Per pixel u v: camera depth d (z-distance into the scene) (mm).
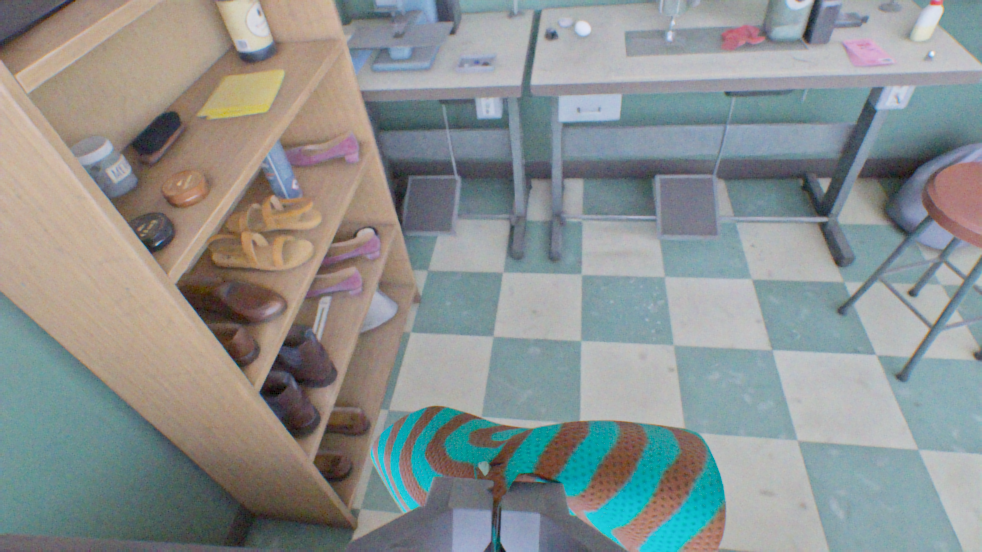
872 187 2182
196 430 1101
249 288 1091
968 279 1349
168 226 803
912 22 1547
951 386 1557
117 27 666
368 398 1620
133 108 1048
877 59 1412
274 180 1294
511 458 128
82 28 628
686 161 2285
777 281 1895
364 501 1503
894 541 1298
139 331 843
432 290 2040
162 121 1012
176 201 858
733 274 1938
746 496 1406
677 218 2002
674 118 2152
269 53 1250
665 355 1731
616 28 1730
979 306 1735
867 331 1714
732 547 1326
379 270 1576
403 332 1912
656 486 125
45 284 782
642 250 2071
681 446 136
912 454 1436
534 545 110
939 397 1538
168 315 797
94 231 678
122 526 1060
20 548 77
